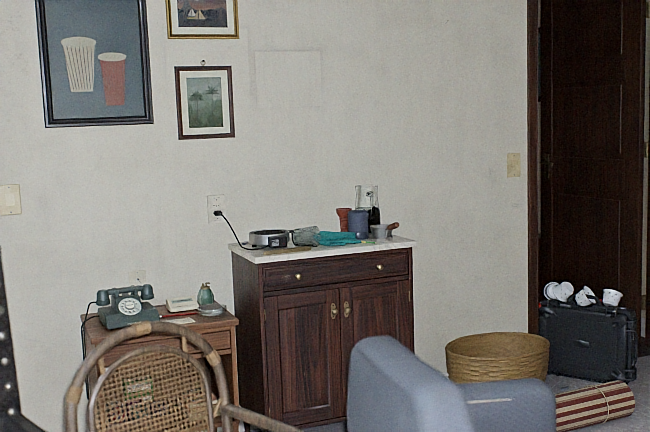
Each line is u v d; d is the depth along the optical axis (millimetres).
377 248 3267
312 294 3199
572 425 3383
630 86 4488
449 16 3746
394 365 1579
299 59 3497
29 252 3169
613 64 4591
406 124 3724
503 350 3964
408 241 3325
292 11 3462
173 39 3287
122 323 2983
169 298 3398
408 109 3719
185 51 3310
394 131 3705
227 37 3353
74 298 3252
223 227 3452
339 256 3224
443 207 3845
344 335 3271
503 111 3912
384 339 1740
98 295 3057
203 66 3329
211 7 3324
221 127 3394
